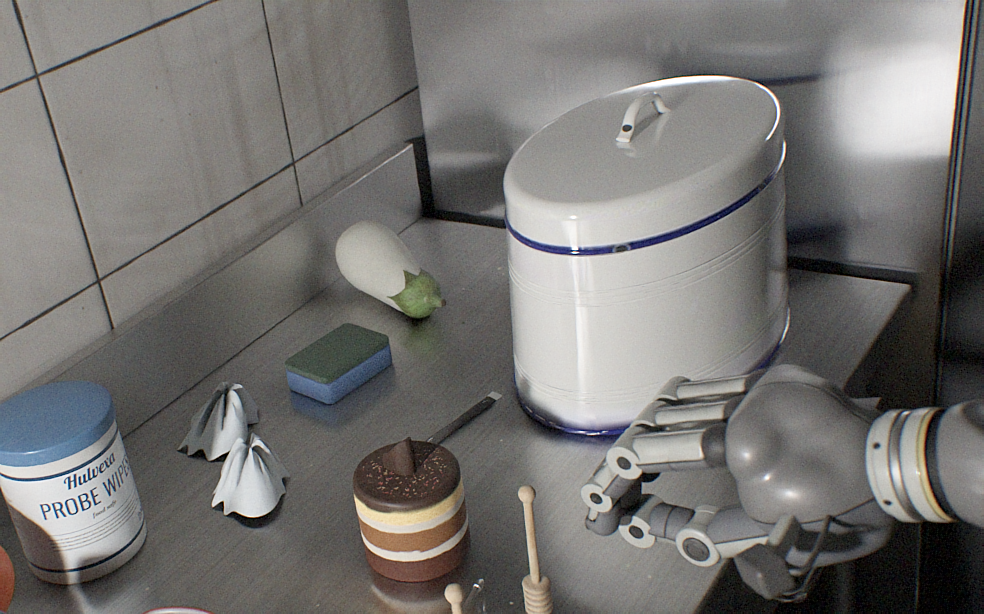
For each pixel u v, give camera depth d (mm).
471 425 1113
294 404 1192
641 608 879
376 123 1469
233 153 1274
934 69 1130
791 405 672
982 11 1091
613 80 1316
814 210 1257
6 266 1066
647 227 984
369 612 916
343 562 970
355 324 1318
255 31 1269
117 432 989
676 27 1248
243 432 1134
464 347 1240
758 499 676
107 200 1145
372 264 1318
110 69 1122
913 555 1389
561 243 998
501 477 1038
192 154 1225
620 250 988
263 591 955
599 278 1001
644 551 931
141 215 1183
